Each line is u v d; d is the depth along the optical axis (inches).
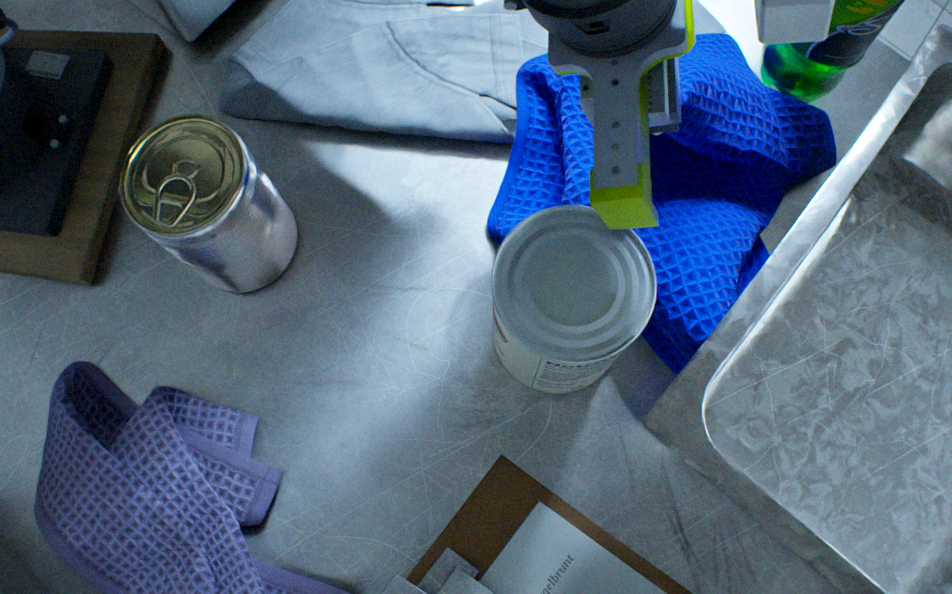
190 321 18.56
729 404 17.72
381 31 20.12
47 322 18.62
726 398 17.76
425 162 19.58
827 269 18.57
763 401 17.71
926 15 61.63
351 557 16.98
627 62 11.66
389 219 19.17
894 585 16.43
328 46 20.23
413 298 18.61
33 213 18.12
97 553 15.95
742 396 17.76
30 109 18.18
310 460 17.59
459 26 20.12
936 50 15.90
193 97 20.29
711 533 16.95
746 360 17.99
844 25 15.69
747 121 17.02
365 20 20.67
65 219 18.68
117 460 16.33
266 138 19.88
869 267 18.56
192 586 15.93
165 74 20.53
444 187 19.38
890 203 19.03
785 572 16.65
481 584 16.50
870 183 19.17
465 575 16.40
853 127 19.69
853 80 20.09
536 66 19.16
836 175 15.06
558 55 12.23
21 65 19.38
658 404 13.89
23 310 18.73
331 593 16.23
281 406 17.95
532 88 19.39
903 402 17.61
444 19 20.12
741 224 17.40
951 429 17.39
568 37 11.15
